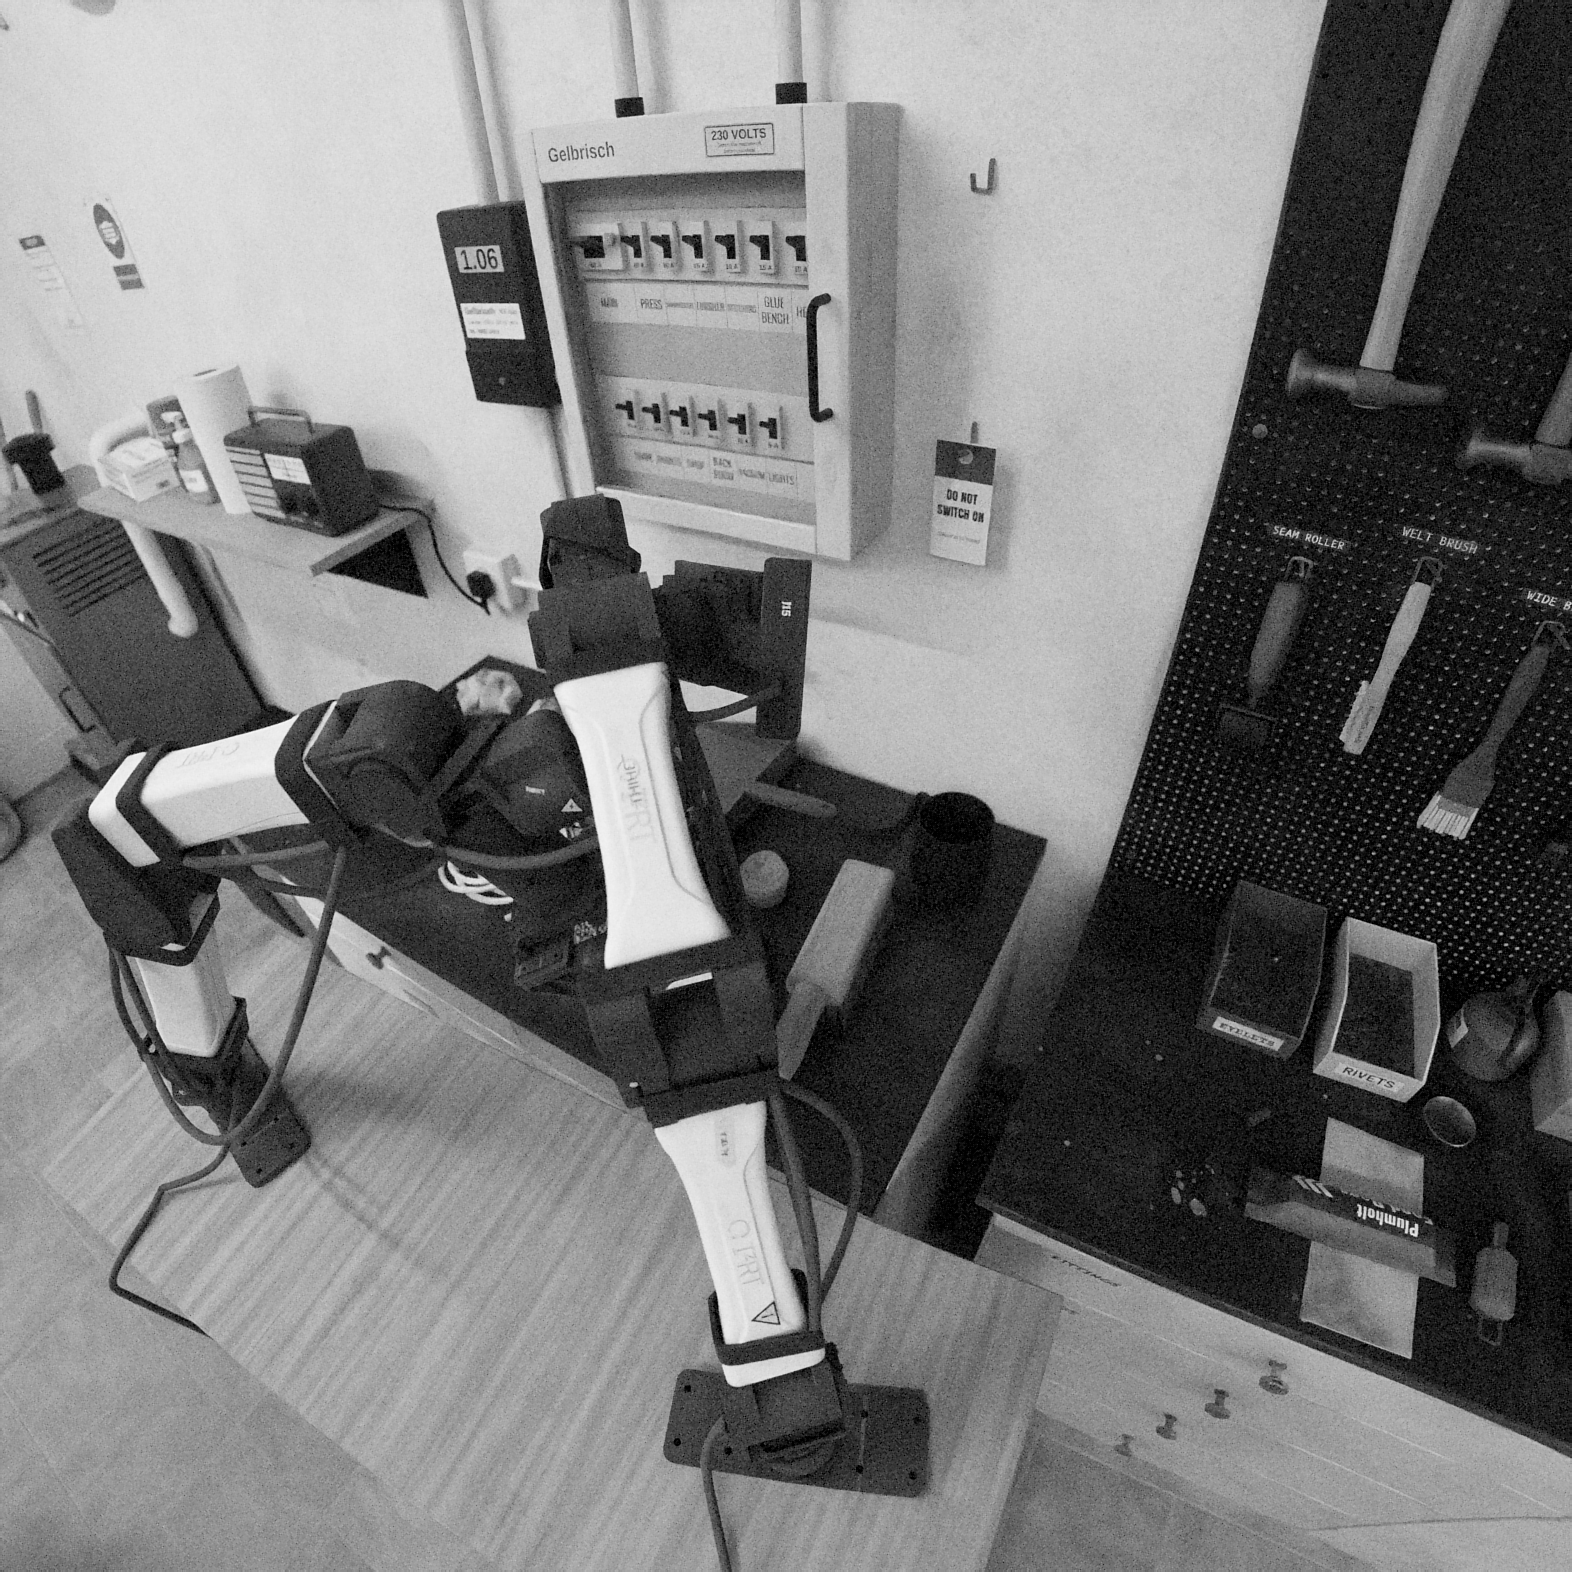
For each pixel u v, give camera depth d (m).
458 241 0.842
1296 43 0.467
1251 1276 0.634
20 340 1.677
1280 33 0.468
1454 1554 0.760
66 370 1.642
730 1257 0.459
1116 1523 1.083
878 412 0.767
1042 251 0.641
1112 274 0.626
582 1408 0.581
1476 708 0.654
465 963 0.919
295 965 0.913
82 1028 1.802
